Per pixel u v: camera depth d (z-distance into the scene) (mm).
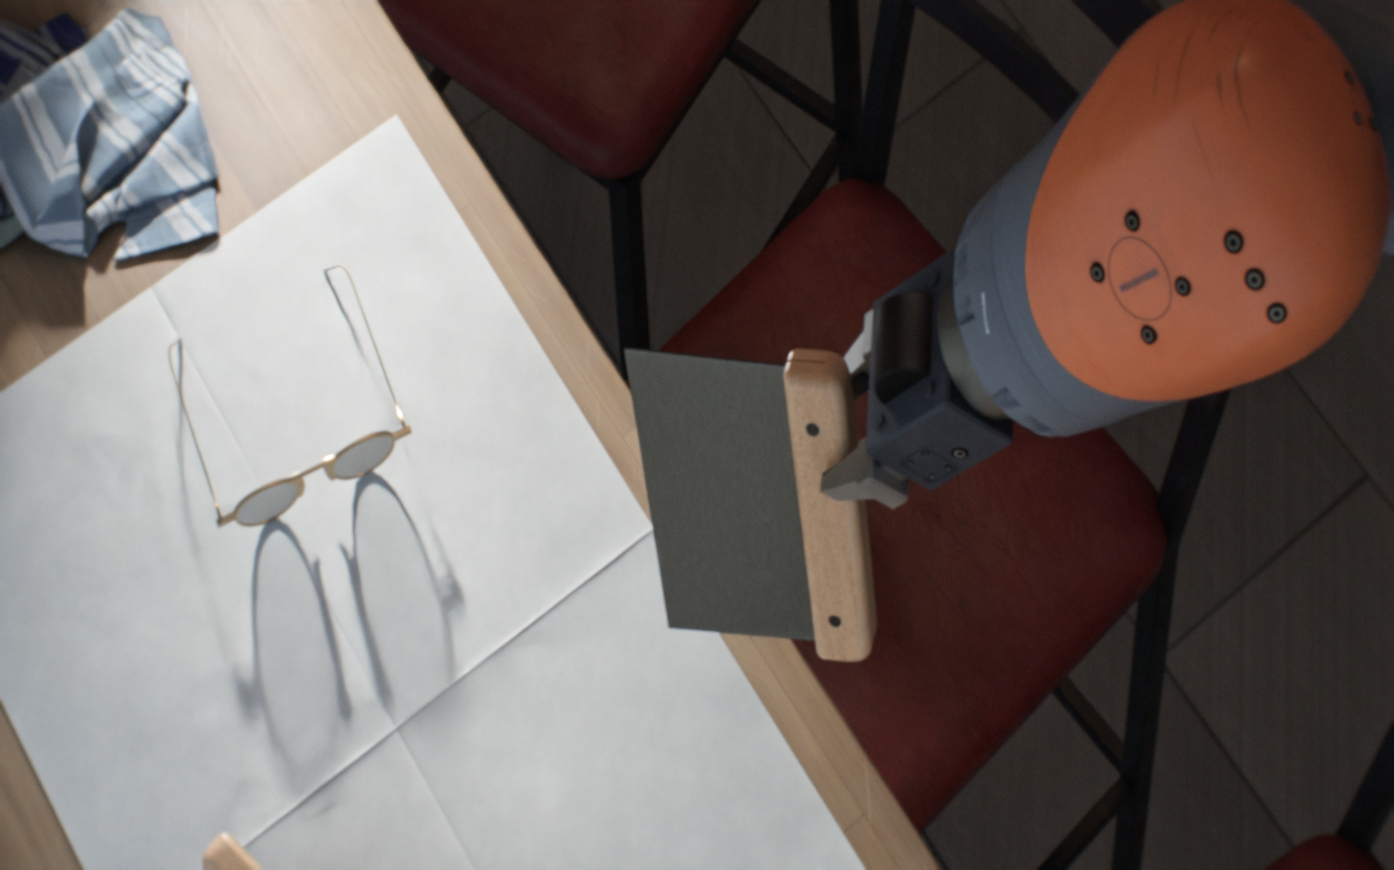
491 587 1763
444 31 2316
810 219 2228
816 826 1689
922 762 2026
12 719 1730
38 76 1908
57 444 1813
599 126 2271
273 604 1761
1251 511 2970
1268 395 3030
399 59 1939
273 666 1742
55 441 1814
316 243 1875
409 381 1828
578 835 1690
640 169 2313
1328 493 2977
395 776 1709
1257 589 2931
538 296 1855
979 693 2047
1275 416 3019
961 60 3227
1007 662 2057
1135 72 1106
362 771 1711
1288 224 1059
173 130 1904
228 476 1800
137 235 1879
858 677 2046
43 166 1879
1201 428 2024
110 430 1817
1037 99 2057
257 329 1847
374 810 1700
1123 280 1106
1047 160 1151
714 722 1720
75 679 1741
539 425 1812
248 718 1727
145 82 1921
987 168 3163
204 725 1726
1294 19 1092
